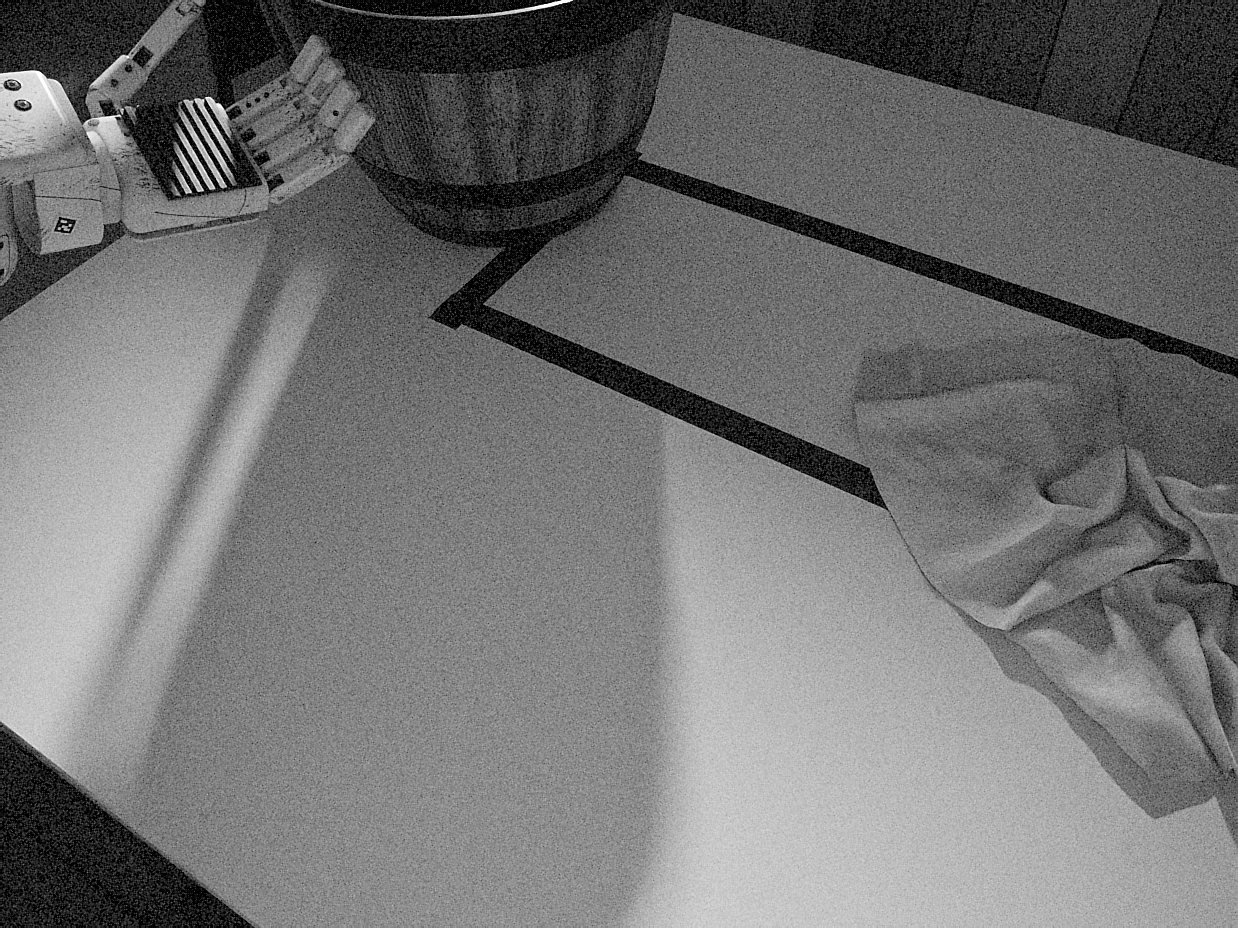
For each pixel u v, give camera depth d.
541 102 0.677
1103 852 0.501
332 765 0.540
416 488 0.660
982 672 0.566
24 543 0.639
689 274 0.791
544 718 0.555
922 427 0.681
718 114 0.936
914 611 0.593
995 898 0.488
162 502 0.658
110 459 0.682
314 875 0.503
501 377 0.723
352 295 0.784
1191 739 0.527
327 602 0.606
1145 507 0.614
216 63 2.249
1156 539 0.591
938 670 0.568
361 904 0.494
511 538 0.633
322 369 0.733
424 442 0.686
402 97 0.668
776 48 1.011
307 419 0.702
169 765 0.542
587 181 0.764
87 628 0.598
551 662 0.577
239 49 2.284
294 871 0.504
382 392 0.717
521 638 0.587
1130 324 0.744
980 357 0.722
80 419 0.707
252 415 0.705
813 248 0.808
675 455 0.673
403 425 0.696
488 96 0.663
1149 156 0.880
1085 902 0.486
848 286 0.778
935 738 0.542
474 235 0.793
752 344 0.739
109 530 0.644
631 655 0.578
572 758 0.540
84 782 0.536
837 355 0.730
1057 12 1.095
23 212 0.596
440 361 0.735
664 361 0.730
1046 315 0.752
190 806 0.527
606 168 0.769
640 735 0.547
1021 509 0.622
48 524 0.648
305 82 0.654
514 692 0.565
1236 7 1.003
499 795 0.528
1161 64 1.075
